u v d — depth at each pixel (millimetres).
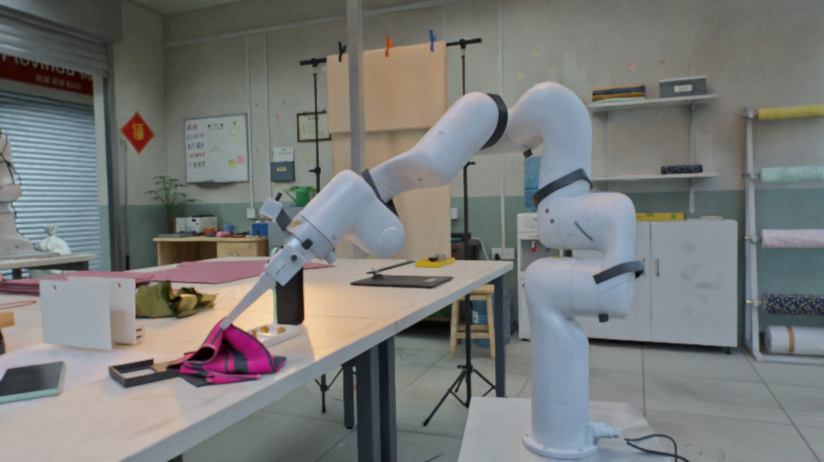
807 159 3666
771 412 2626
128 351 952
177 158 5566
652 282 3719
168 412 662
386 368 1207
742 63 3774
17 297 1594
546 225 934
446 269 2050
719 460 2157
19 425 632
